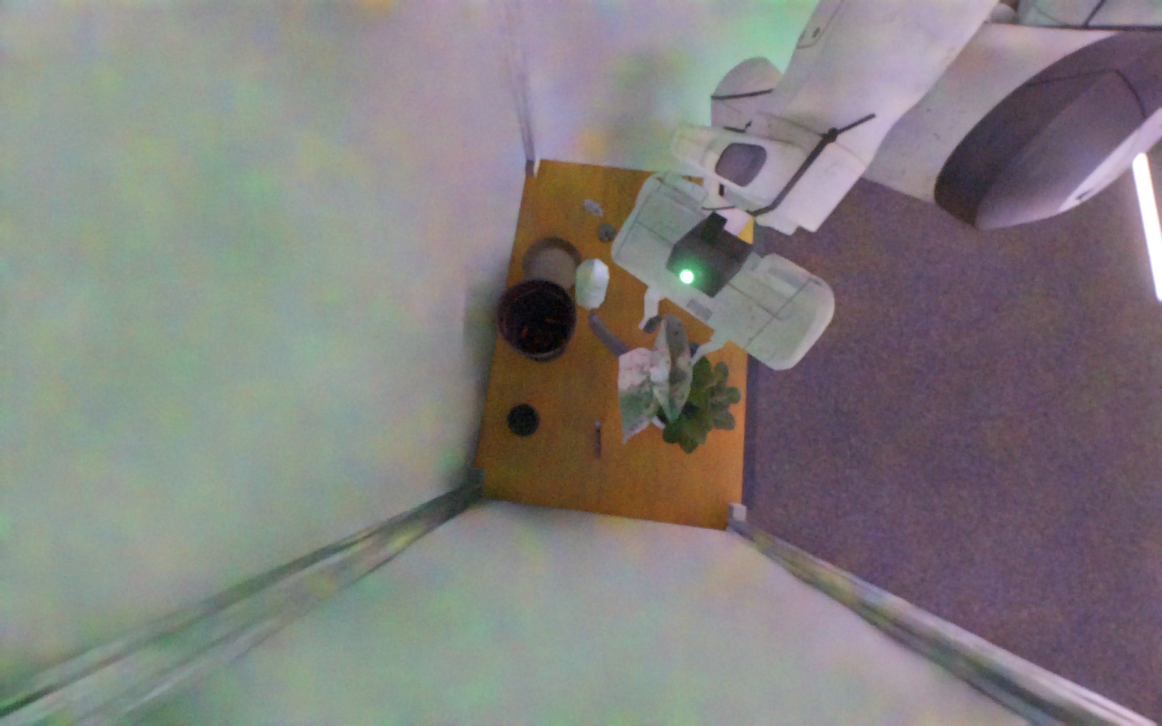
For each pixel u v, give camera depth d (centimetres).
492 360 80.7
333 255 28.0
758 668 26.6
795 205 23.6
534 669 23.2
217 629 19.2
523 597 32.9
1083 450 150.0
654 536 61.9
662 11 56.6
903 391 154.6
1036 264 165.8
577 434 77.6
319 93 24.7
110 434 15.9
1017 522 144.7
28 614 14.1
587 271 69.2
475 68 50.6
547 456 76.8
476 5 48.2
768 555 57.9
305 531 28.8
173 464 18.6
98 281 14.9
